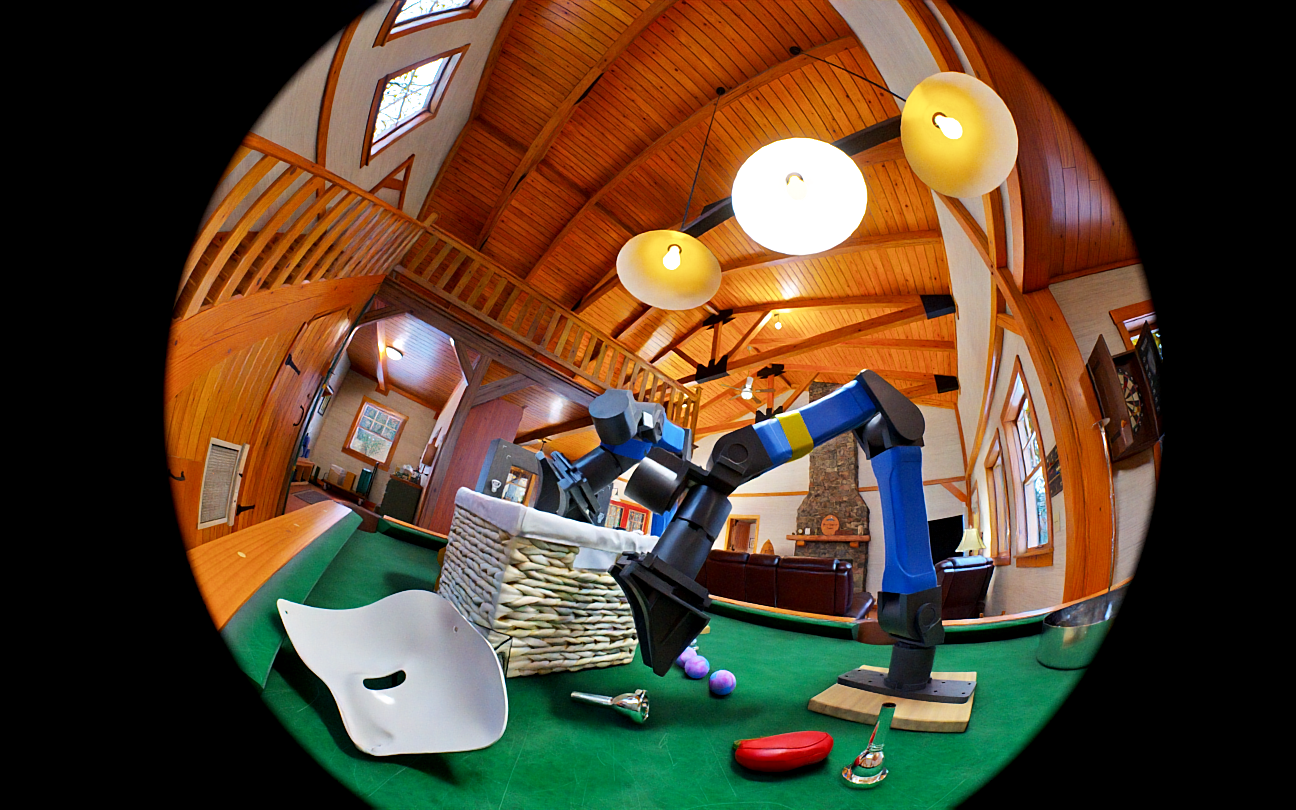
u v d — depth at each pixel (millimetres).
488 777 94
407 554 603
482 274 5752
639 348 7796
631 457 459
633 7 1484
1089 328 724
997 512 2688
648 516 10146
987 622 381
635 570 272
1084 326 759
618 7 1496
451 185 4190
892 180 2421
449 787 67
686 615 272
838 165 565
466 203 4531
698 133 2989
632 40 1861
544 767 126
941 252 2848
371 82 917
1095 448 576
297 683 61
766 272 5076
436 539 779
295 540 218
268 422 1095
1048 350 912
